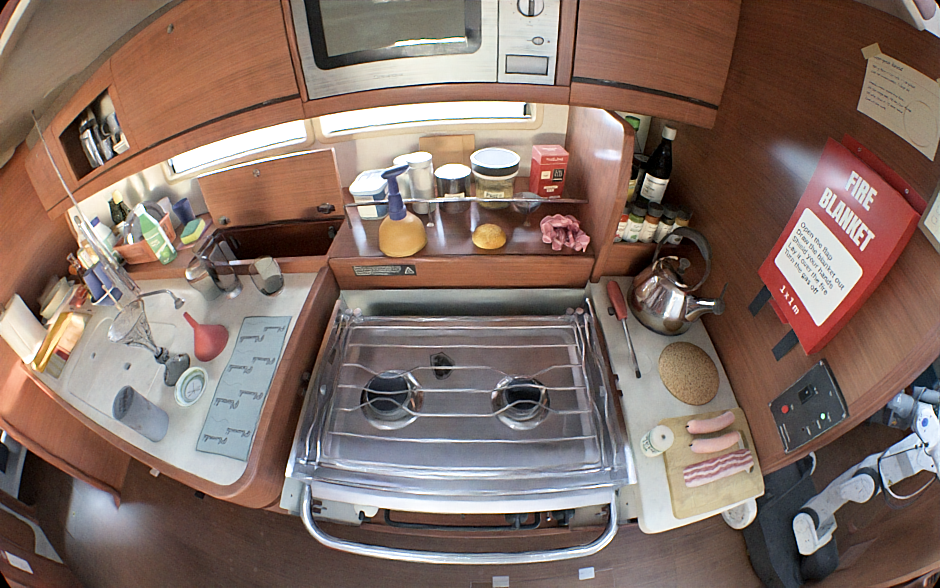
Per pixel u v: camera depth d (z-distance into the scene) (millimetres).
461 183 737
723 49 391
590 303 636
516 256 678
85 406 389
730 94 442
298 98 513
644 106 519
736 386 497
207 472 371
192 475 346
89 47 206
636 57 448
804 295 308
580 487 432
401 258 682
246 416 448
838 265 240
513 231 741
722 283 561
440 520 768
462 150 851
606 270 727
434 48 464
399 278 720
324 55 456
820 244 272
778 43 267
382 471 433
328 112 542
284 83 484
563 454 504
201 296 658
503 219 776
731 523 839
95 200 718
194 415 440
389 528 738
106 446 844
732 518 855
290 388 509
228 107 498
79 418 346
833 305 251
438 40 458
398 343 676
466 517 774
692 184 644
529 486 462
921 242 105
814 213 277
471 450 517
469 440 483
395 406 539
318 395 528
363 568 890
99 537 572
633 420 491
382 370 630
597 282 717
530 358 644
